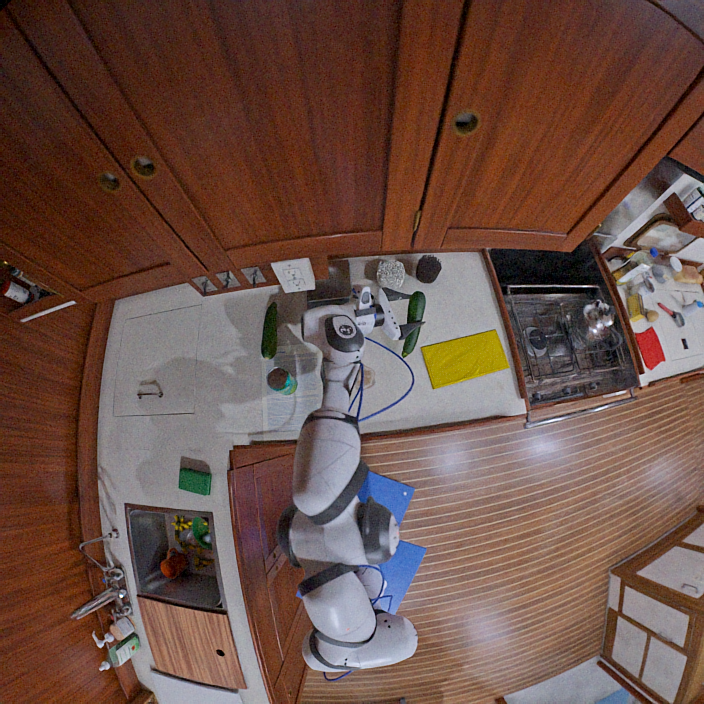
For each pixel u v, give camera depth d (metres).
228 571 0.650
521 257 0.964
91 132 0.164
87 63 0.098
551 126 0.230
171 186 0.274
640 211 0.636
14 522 0.366
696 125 0.143
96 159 0.196
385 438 0.738
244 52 0.150
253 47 0.148
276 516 1.058
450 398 0.793
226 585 0.635
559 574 1.319
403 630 0.402
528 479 1.527
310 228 0.416
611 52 0.118
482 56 0.160
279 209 0.366
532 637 1.184
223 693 0.484
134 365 0.832
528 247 0.484
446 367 0.814
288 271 0.536
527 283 1.180
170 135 0.212
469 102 0.213
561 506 1.461
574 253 0.921
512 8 0.108
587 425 1.606
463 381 0.806
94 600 0.396
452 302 0.878
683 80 0.103
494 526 1.453
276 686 0.568
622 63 0.124
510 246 0.483
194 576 0.773
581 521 1.418
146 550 0.705
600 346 0.945
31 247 0.270
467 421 0.773
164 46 0.121
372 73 0.189
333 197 0.357
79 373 0.743
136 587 0.606
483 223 0.427
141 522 0.729
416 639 0.397
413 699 1.079
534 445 1.587
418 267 0.851
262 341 0.798
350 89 0.205
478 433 1.621
